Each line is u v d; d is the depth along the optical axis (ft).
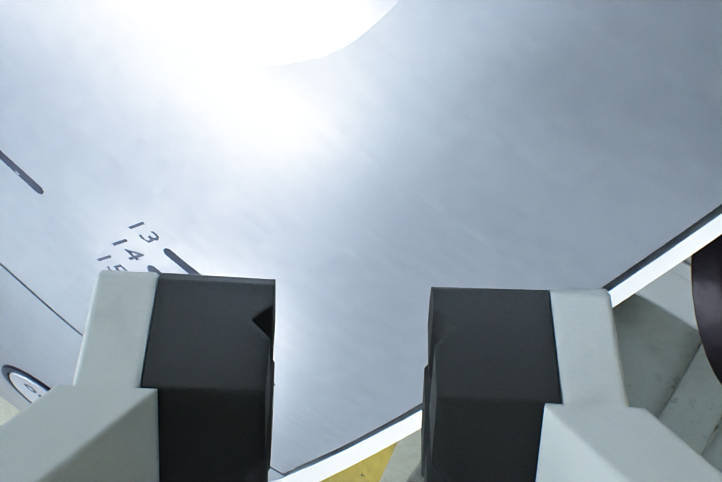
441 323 0.508
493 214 0.889
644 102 0.813
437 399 0.480
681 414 5.284
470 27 0.818
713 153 0.823
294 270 0.970
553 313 0.510
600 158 0.844
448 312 0.509
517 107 0.838
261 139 0.913
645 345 5.454
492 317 0.507
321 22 0.861
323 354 1.018
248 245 0.972
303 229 0.945
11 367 1.259
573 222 0.878
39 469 0.447
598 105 0.822
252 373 0.485
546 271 0.907
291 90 0.884
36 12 0.934
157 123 0.941
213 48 0.893
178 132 0.938
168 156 0.954
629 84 0.809
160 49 0.907
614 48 0.798
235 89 0.900
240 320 0.502
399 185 0.896
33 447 0.455
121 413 0.468
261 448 0.490
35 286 1.120
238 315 0.504
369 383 1.024
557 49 0.808
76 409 0.468
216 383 0.481
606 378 0.487
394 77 0.853
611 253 0.887
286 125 0.900
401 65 0.847
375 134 0.880
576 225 0.879
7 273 1.130
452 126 0.859
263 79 0.888
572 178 0.857
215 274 1.003
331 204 0.923
